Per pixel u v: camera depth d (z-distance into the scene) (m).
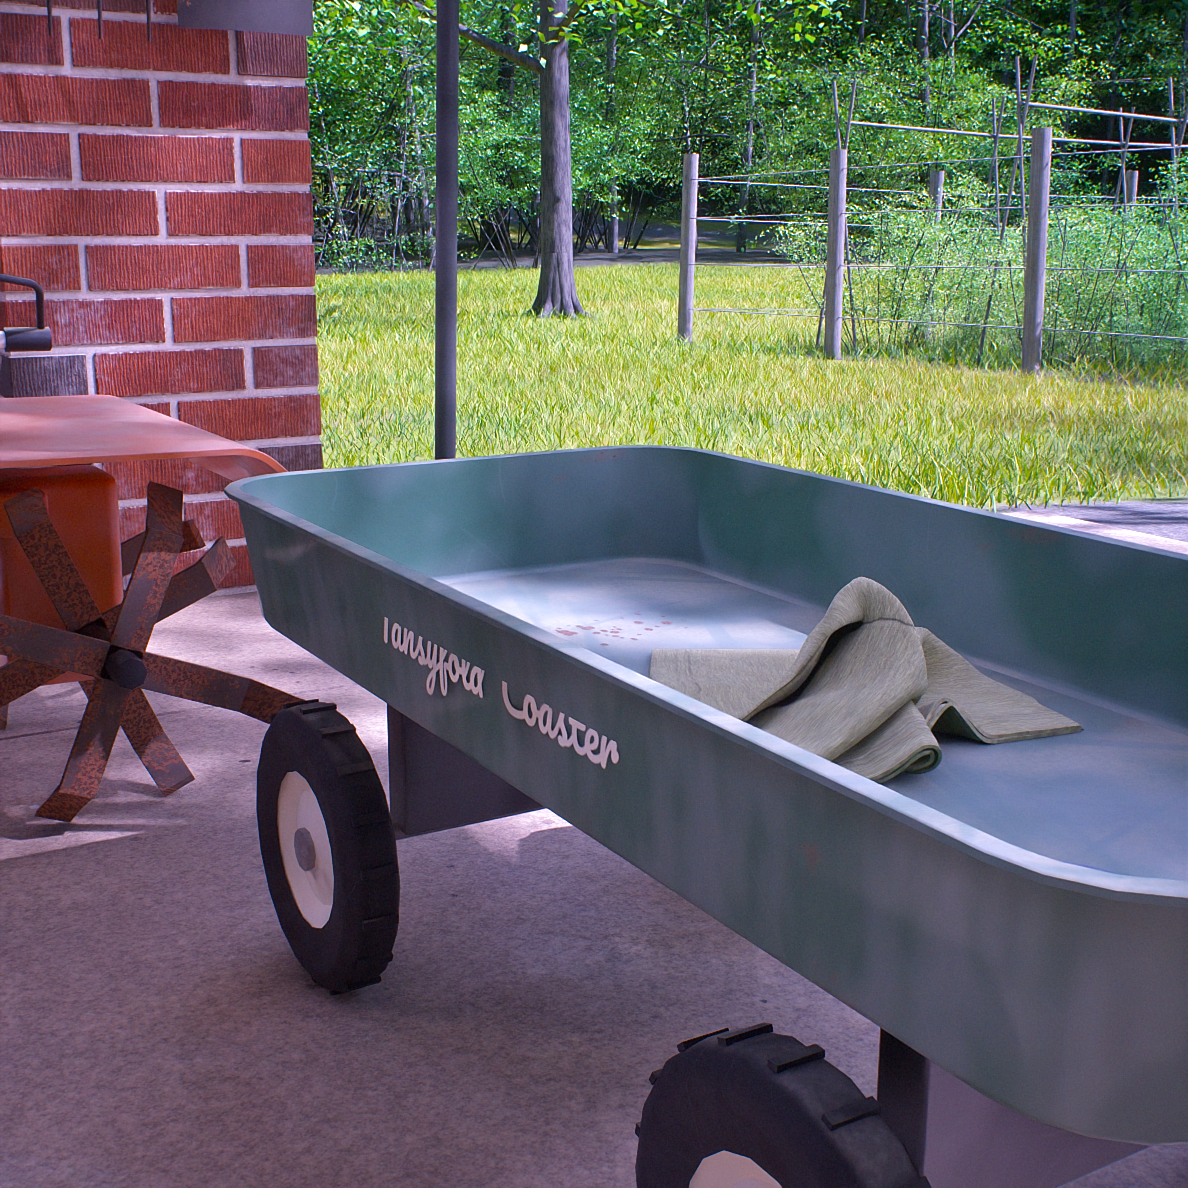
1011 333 9.240
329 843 1.045
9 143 1.947
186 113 2.049
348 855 0.989
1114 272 8.961
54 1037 1.018
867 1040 1.018
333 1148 0.897
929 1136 0.643
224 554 1.498
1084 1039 0.482
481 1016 1.047
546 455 1.284
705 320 13.467
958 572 1.043
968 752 0.851
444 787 1.099
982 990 0.505
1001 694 0.938
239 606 2.152
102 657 1.320
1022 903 0.480
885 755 0.809
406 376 7.196
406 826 1.091
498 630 0.768
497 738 0.802
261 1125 0.920
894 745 0.812
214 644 1.959
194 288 2.102
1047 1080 0.495
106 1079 0.968
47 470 1.455
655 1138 0.683
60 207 1.994
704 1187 0.669
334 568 0.959
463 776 1.106
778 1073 0.608
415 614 0.860
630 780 0.684
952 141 28.581
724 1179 0.659
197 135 2.065
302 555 1.007
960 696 0.937
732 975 1.105
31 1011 1.051
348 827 0.989
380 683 0.937
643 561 1.322
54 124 1.972
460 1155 0.891
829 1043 1.014
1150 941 0.461
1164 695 0.901
